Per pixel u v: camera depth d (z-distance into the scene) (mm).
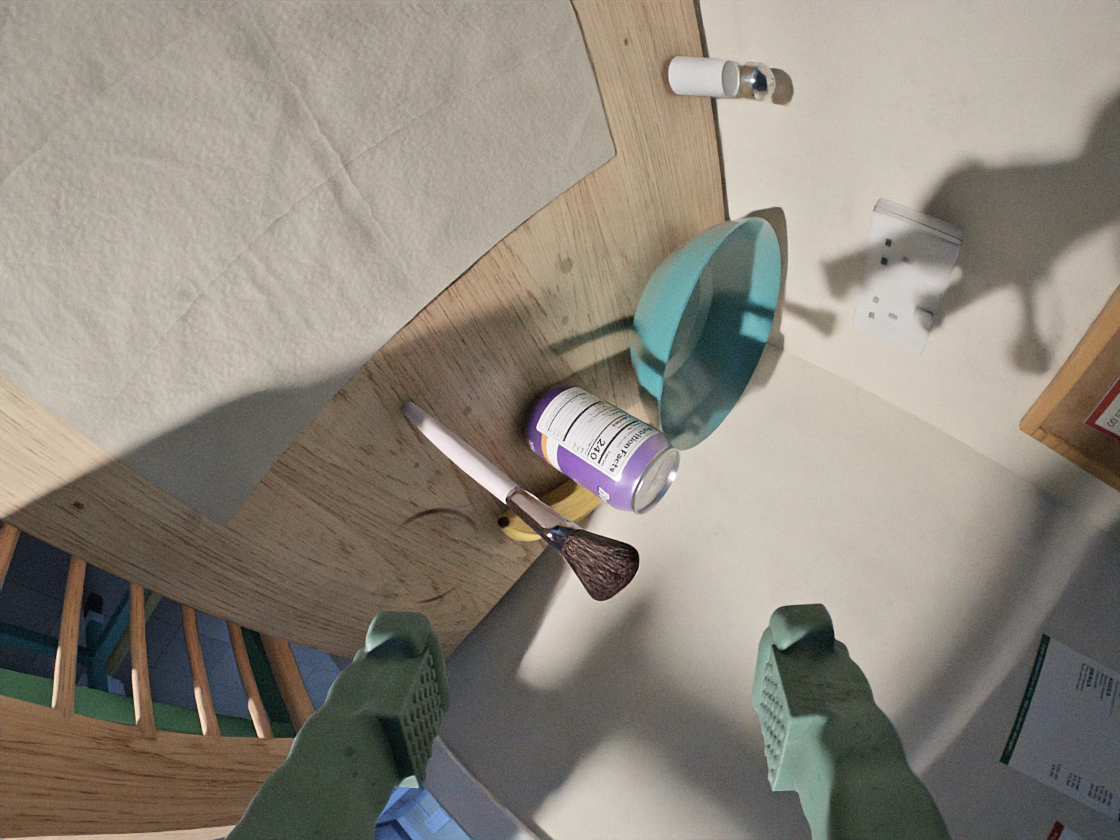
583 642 455
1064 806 183
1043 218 202
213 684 960
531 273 301
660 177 348
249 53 111
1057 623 279
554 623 475
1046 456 329
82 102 75
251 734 295
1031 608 302
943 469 425
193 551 193
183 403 164
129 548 159
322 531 264
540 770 385
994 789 225
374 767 63
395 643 95
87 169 88
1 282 78
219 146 125
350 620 315
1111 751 186
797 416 525
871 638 364
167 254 131
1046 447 324
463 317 278
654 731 383
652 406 373
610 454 313
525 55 205
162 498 169
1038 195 194
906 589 376
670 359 494
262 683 395
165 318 142
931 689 311
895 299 354
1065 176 168
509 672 455
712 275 465
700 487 515
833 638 85
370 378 247
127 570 160
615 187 317
